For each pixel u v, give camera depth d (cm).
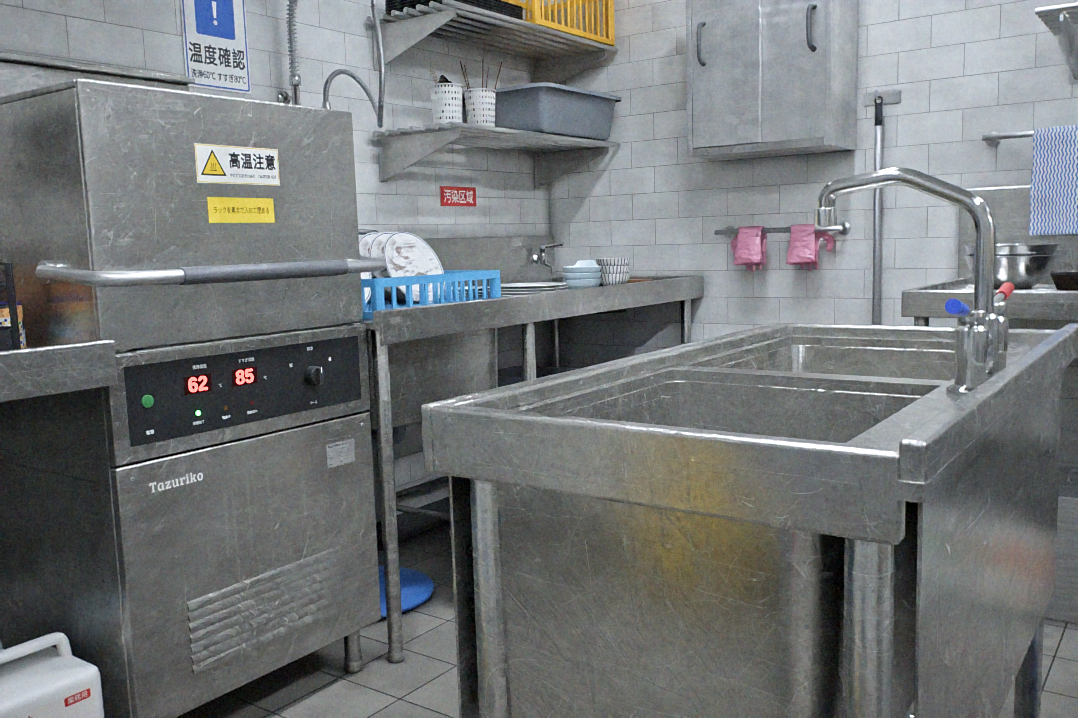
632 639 86.3
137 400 173.7
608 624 87.6
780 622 77.5
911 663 99.7
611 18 356.6
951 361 149.0
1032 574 122.6
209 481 187.5
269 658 201.9
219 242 187.6
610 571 86.7
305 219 205.0
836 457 69.8
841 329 160.6
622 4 360.4
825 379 115.5
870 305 319.6
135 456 174.1
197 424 184.3
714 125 317.0
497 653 95.6
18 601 200.6
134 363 173.0
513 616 94.3
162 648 180.8
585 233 382.5
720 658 81.2
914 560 98.0
